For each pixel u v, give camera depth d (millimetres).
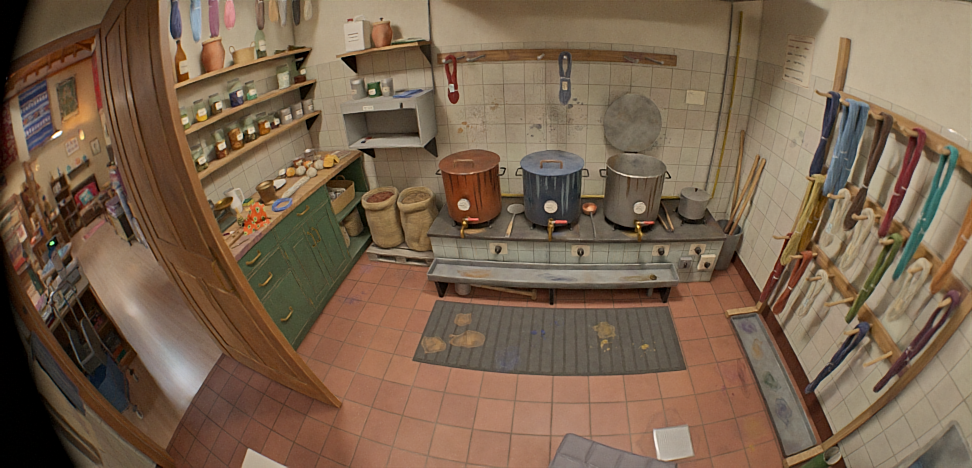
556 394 1513
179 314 1325
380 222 2320
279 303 1408
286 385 1225
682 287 2255
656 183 1987
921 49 657
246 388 1106
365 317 1886
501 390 1523
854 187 1141
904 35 733
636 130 2242
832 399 1033
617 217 2124
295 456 877
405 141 2169
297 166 2082
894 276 751
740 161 2337
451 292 2197
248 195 1656
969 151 473
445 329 1884
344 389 1357
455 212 2108
